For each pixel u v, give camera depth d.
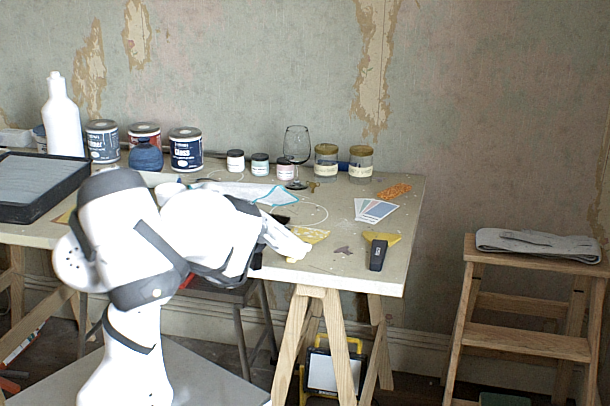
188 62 2.276
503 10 1.982
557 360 2.296
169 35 2.253
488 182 2.202
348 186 2.120
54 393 1.478
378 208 1.962
